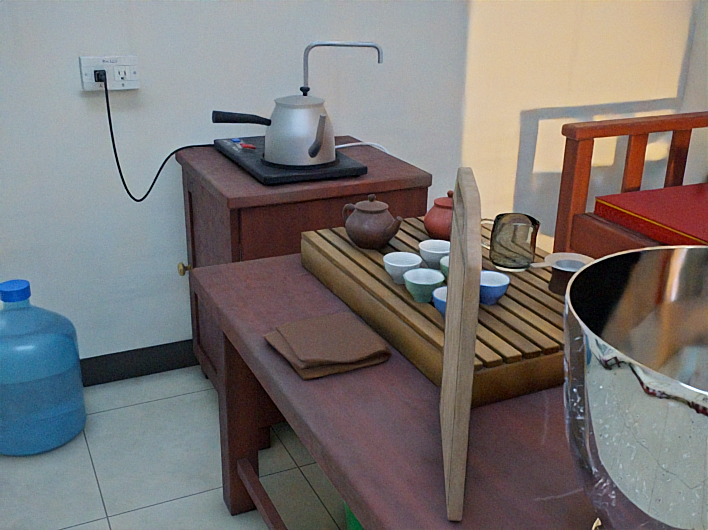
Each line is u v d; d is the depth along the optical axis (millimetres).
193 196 1862
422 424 978
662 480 585
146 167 1911
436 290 1121
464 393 754
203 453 1768
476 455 920
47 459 1739
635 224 1995
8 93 1730
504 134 2328
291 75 1989
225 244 1632
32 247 1860
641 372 571
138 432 1841
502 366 1015
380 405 1018
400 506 832
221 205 1619
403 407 1014
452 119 2234
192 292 1980
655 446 580
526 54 2267
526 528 804
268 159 1667
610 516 656
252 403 1502
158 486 1657
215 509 1592
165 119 1892
